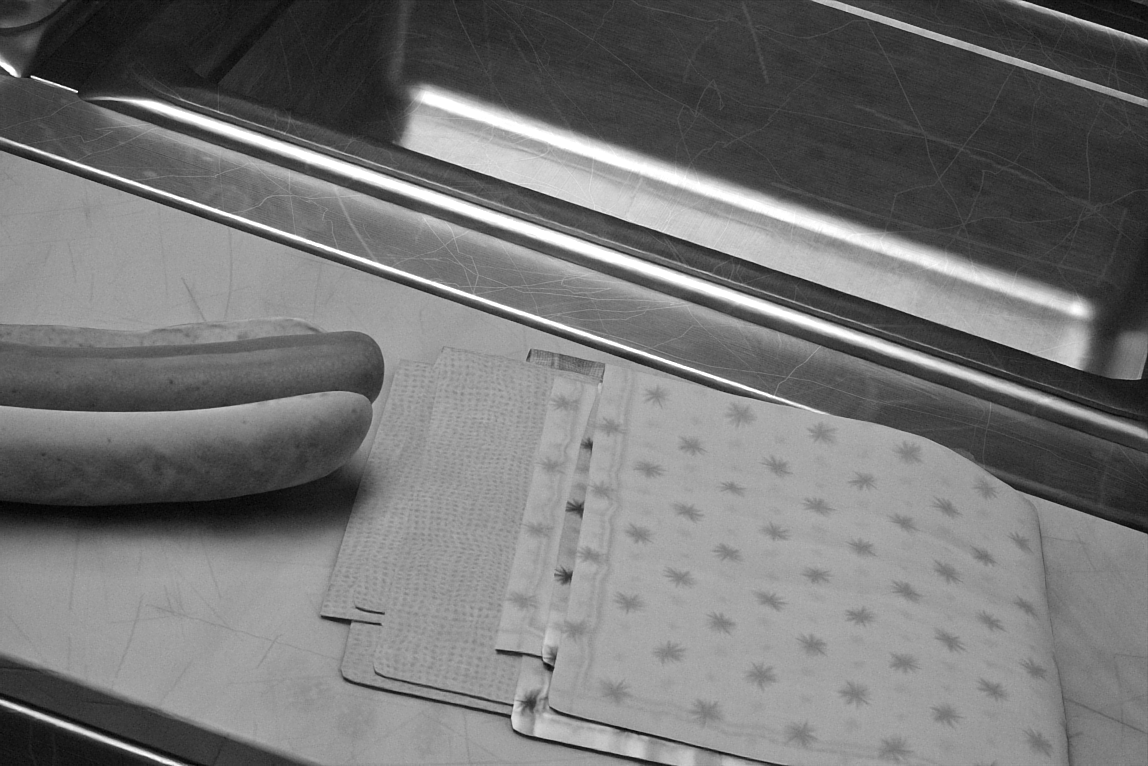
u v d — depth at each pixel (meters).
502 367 0.854
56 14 0.973
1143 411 0.907
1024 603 0.814
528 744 0.742
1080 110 1.133
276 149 0.937
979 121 1.143
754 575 0.794
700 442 0.838
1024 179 1.147
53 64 0.959
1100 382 0.916
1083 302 1.157
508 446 0.828
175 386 0.775
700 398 0.847
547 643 0.758
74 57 0.966
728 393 0.850
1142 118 1.128
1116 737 0.792
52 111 0.936
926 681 0.770
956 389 0.912
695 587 0.785
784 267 1.145
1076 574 0.849
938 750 0.753
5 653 0.731
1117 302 1.149
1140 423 0.907
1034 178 1.146
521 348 0.885
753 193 1.173
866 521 0.821
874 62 1.145
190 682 0.735
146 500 0.778
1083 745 0.787
